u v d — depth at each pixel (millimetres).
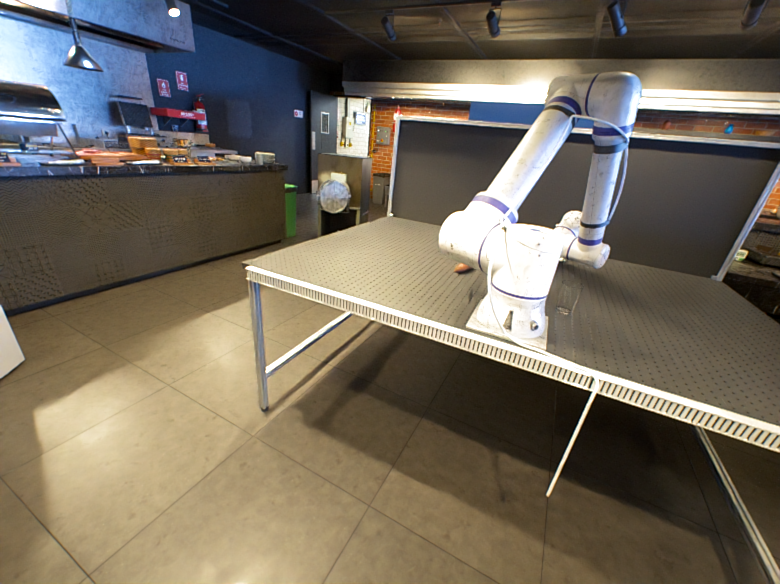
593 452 1560
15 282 2041
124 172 2359
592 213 1223
